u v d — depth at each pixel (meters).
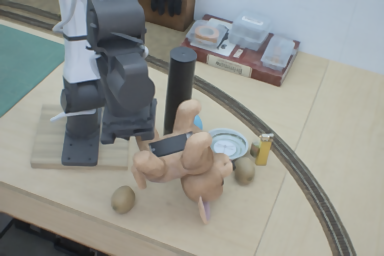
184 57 1.092
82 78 1.107
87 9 0.881
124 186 1.082
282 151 1.258
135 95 0.848
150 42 1.553
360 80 1.516
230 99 1.387
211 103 1.379
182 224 1.087
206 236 1.071
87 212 1.087
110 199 1.117
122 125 0.936
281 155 1.255
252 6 1.575
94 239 1.122
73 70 1.095
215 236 1.073
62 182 1.139
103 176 1.162
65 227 1.134
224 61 1.475
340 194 1.189
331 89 1.472
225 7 1.606
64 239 1.912
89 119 1.178
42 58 1.446
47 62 1.435
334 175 1.230
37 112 1.292
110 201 1.113
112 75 0.857
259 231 1.093
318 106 1.411
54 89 1.361
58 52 1.473
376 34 1.492
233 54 1.491
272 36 1.579
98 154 1.188
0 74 1.384
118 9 0.851
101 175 1.163
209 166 1.046
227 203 1.139
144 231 1.066
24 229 1.967
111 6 0.851
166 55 1.514
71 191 1.123
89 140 1.203
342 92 1.466
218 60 1.480
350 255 1.062
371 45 1.514
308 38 1.568
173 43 1.561
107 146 1.209
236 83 1.451
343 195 1.187
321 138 1.320
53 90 1.357
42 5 1.646
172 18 1.595
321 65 1.553
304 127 1.344
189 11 1.597
